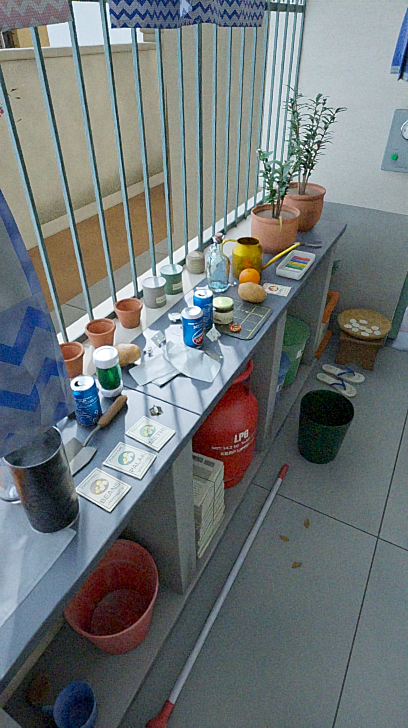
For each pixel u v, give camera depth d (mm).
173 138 2734
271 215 1815
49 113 973
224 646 1463
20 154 934
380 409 2358
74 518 845
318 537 1772
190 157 2749
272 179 1718
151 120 5679
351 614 1540
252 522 1827
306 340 2489
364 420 2293
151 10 397
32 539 820
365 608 1555
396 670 1405
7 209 71
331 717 1311
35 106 4109
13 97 3887
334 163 2360
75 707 1293
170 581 1526
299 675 1396
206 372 1210
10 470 726
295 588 1612
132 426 1046
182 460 1137
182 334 1363
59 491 775
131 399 1127
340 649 1454
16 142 917
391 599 1579
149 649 1414
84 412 1016
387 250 2478
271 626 1511
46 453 832
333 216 2519
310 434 1951
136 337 1352
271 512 1864
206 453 1715
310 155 1853
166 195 1485
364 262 2580
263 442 2020
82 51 4358
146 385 1171
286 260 1753
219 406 1633
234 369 1223
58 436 787
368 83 2091
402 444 2160
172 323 1414
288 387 2431
